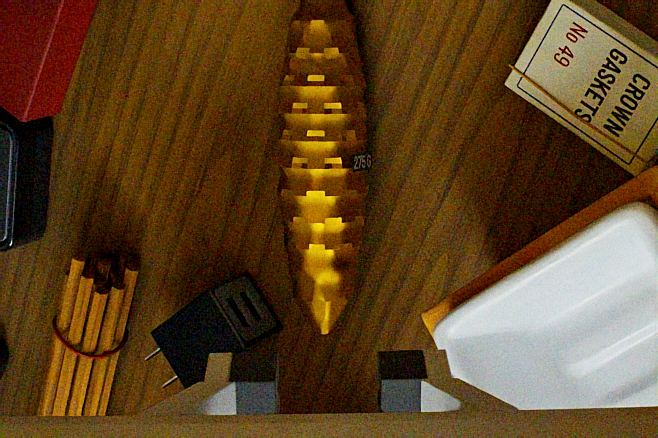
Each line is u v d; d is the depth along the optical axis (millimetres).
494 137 449
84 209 554
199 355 505
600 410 235
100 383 547
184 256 532
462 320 416
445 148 460
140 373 560
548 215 445
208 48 502
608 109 409
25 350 594
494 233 457
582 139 432
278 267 509
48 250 571
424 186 467
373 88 469
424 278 476
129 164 535
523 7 432
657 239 376
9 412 610
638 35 409
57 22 453
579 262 395
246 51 493
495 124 447
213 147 511
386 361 278
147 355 555
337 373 506
